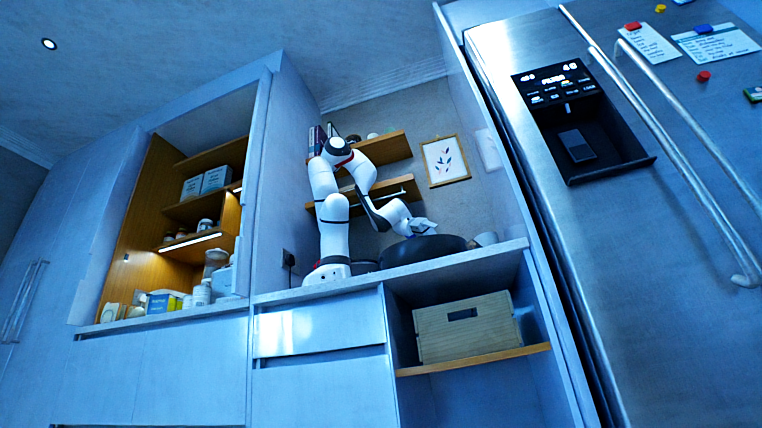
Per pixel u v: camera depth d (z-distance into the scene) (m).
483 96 1.192
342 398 0.838
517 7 1.337
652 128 0.721
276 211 1.385
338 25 1.802
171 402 0.981
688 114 0.701
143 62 1.786
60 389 1.160
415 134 1.965
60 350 1.267
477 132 1.329
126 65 1.779
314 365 0.905
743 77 0.754
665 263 0.629
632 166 0.732
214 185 1.950
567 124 0.986
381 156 1.850
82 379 1.147
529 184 0.888
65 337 1.295
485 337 0.867
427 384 1.228
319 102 2.285
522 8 1.324
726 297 0.561
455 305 0.935
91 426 1.082
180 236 1.764
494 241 1.379
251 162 1.327
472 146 1.642
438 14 1.428
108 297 1.410
